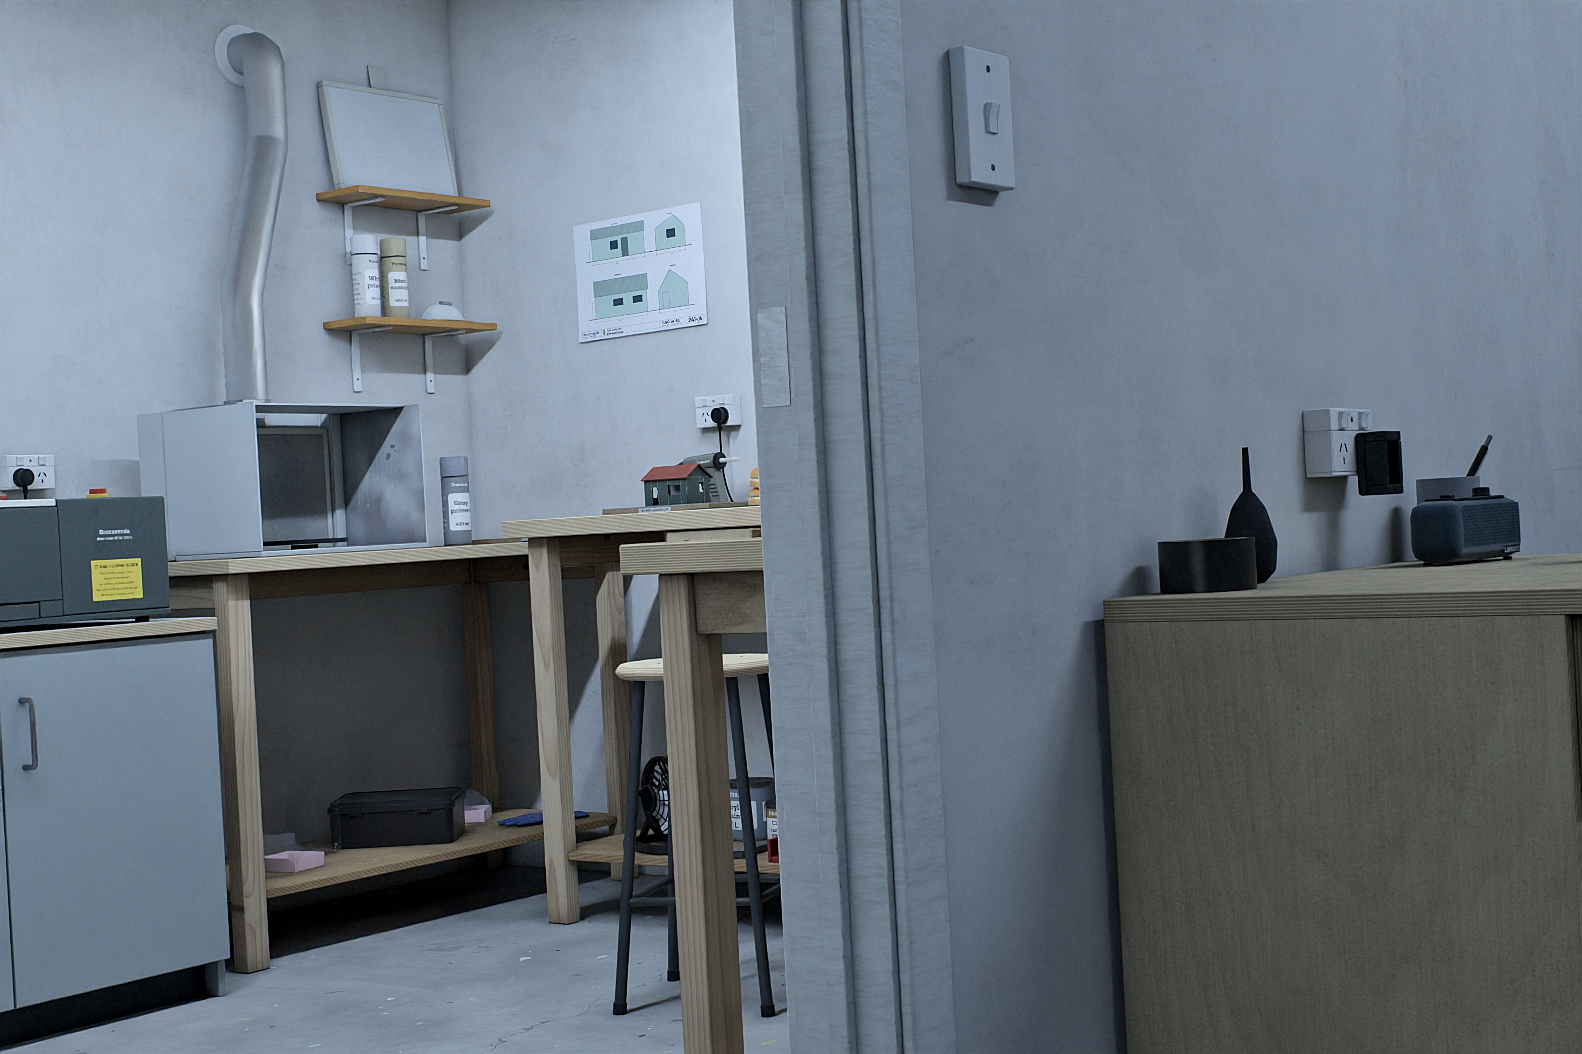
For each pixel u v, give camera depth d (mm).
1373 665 1848
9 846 3912
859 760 1748
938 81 1841
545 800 4895
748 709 5315
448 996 4177
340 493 5156
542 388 5682
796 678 1783
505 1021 3935
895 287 1753
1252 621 1913
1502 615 1782
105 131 4967
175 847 4195
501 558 5657
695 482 4891
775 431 1786
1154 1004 1984
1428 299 2711
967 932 1825
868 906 1748
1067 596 1978
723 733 2502
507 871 5693
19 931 3921
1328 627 1871
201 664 4260
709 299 5339
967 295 1864
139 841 4131
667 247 5411
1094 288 2040
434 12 5801
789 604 1784
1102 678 2023
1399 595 1832
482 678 5724
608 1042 3731
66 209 4877
